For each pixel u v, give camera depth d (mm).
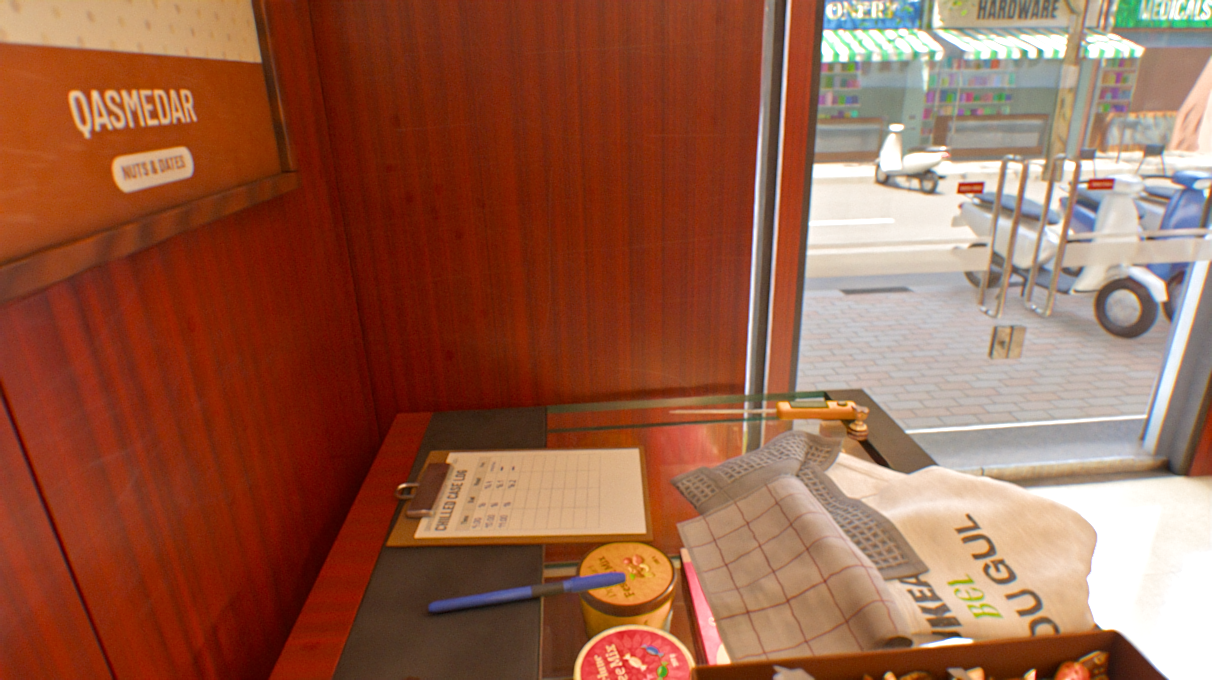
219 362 503
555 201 778
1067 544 494
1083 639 370
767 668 360
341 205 763
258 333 570
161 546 419
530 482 679
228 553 501
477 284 807
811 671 364
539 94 736
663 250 808
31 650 312
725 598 506
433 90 727
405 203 767
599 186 776
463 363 842
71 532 343
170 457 435
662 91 743
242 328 542
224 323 514
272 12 626
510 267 802
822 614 475
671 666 633
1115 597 2238
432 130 741
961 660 369
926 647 365
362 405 846
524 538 596
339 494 746
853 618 461
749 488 621
